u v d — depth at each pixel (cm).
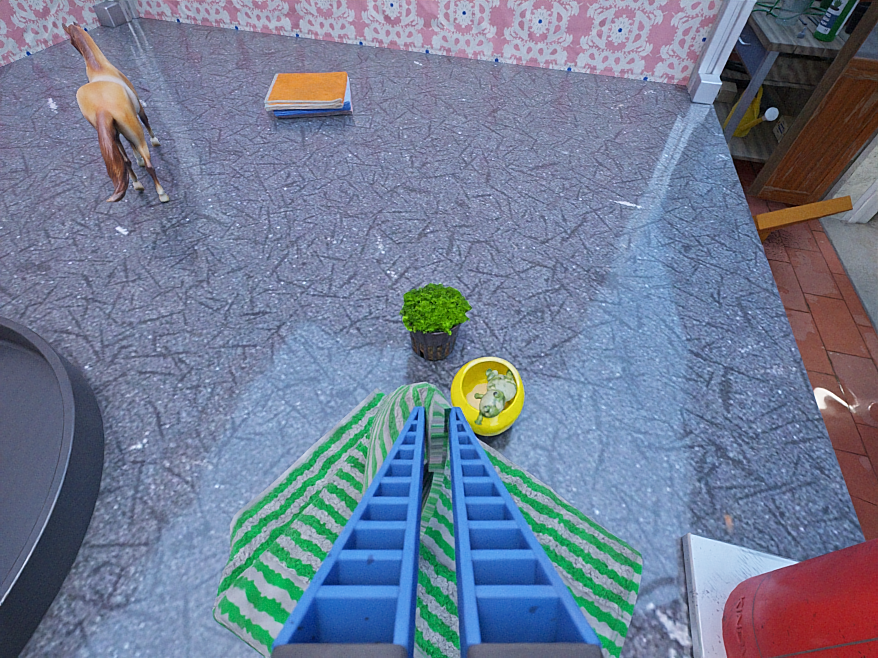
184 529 30.4
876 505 114.4
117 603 27.5
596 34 80.9
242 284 45.9
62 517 28.1
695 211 56.7
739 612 25.6
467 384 37.1
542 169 62.3
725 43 74.4
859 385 138.7
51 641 26.2
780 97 250.9
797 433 36.5
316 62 85.6
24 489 31.3
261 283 46.1
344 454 33.7
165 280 46.0
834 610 19.3
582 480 33.4
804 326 154.3
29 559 25.7
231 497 31.9
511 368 34.6
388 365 39.8
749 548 29.7
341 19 89.8
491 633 7.1
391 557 7.8
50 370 37.7
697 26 76.4
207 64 83.4
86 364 39.0
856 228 192.6
